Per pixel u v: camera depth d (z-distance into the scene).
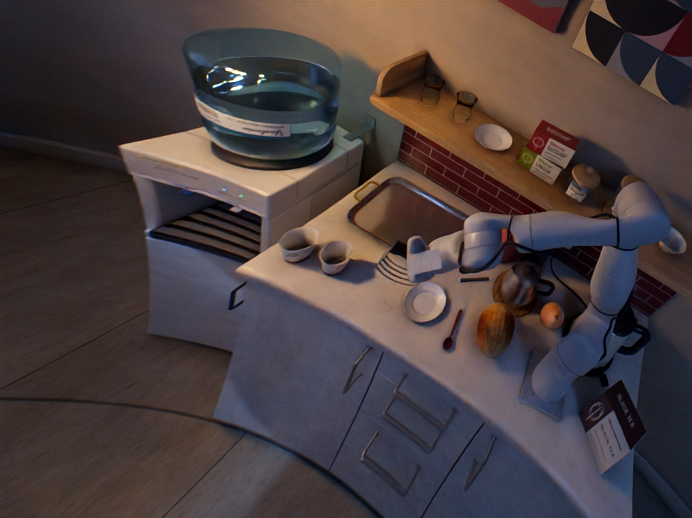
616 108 1.046
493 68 1.125
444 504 1.283
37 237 1.829
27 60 1.746
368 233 1.175
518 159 1.088
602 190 1.162
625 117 1.050
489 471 1.122
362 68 1.308
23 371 1.608
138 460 1.506
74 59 1.697
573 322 1.204
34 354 1.629
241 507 1.472
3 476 1.500
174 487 1.483
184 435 1.530
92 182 1.979
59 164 2.017
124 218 1.893
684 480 1.751
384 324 1.031
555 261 1.403
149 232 1.284
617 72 0.972
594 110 1.073
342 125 1.489
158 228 1.291
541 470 0.979
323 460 1.446
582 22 0.966
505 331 1.045
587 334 0.883
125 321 1.678
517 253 1.362
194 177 1.129
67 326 1.669
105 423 1.543
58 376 1.599
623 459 1.049
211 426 1.542
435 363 1.012
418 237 0.765
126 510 1.465
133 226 1.875
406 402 1.035
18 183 1.951
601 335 0.897
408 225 1.269
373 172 1.564
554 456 0.987
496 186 1.346
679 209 1.132
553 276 1.352
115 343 1.643
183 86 1.653
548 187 1.073
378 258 1.152
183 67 1.593
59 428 1.540
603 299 0.803
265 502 1.480
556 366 0.957
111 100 1.790
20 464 1.509
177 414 1.552
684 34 0.874
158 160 1.116
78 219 1.877
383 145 1.462
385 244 1.175
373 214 1.249
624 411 0.963
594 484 0.994
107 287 1.737
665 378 1.528
